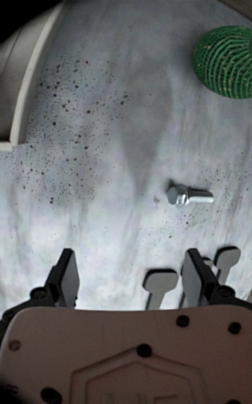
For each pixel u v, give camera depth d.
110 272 0.218
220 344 0.060
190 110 0.195
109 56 0.144
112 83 0.155
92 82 0.148
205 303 0.109
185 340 0.061
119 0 0.117
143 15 0.135
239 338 0.062
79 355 0.051
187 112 0.194
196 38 0.166
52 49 0.119
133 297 0.243
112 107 0.164
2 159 0.136
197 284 0.118
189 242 0.249
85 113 0.156
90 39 0.129
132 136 0.181
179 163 0.210
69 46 0.124
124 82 0.159
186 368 0.051
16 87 0.117
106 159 0.178
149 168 0.199
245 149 0.240
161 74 0.169
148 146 0.191
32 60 0.087
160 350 0.057
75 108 0.151
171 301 0.272
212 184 0.236
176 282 0.252
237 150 0.235
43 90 0.132
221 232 0.267
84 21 0.117
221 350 0.057
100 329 0.062
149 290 0.238
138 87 0.166
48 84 0.132
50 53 0.120
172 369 0.050
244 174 0.252
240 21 0.172
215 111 0.206
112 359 0.052
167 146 0.198
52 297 0.097
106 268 0.214
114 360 0.052
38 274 0.182
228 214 0.262
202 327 0.067
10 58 0.101
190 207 0.233
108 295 0.227
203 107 0.199
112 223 0.201
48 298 0.089
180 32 0.157
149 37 0.149
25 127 0.130
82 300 0.214
